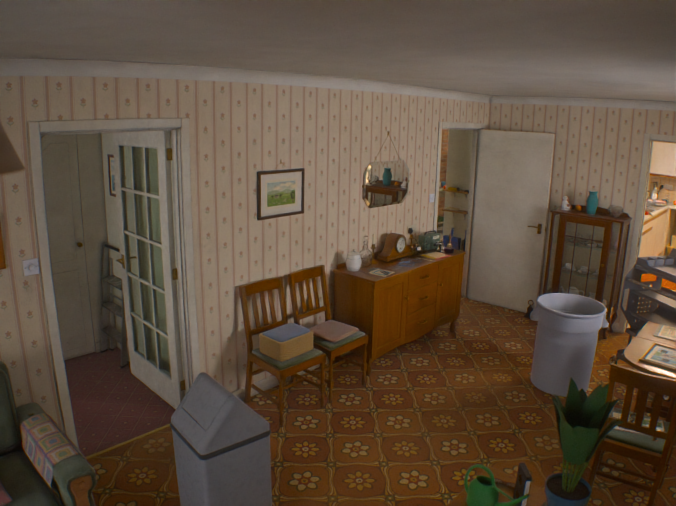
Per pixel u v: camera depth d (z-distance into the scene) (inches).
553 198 221.13
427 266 183.90
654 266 165.42
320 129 161.01
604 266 198.28
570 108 209.40
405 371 176.93
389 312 173.05
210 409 93.82
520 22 61.47
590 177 208.68
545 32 66.88
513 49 84.86
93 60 104.83
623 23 56.10
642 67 93.34
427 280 186.55
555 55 88.30
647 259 169.24
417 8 57.03
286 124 150.91
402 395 161.13
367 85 171.82
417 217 207.23
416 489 118.08
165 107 122.68
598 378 170.63
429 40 80.24
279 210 154.34
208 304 142.19
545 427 142.67
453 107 212.87
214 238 139.93
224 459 92.88
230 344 150.14
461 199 252.37
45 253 107.48
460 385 167.42
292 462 127.61
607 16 53.45
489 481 84.83
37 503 83.55
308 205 163.07
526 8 53.51
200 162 132.62
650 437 104.88
